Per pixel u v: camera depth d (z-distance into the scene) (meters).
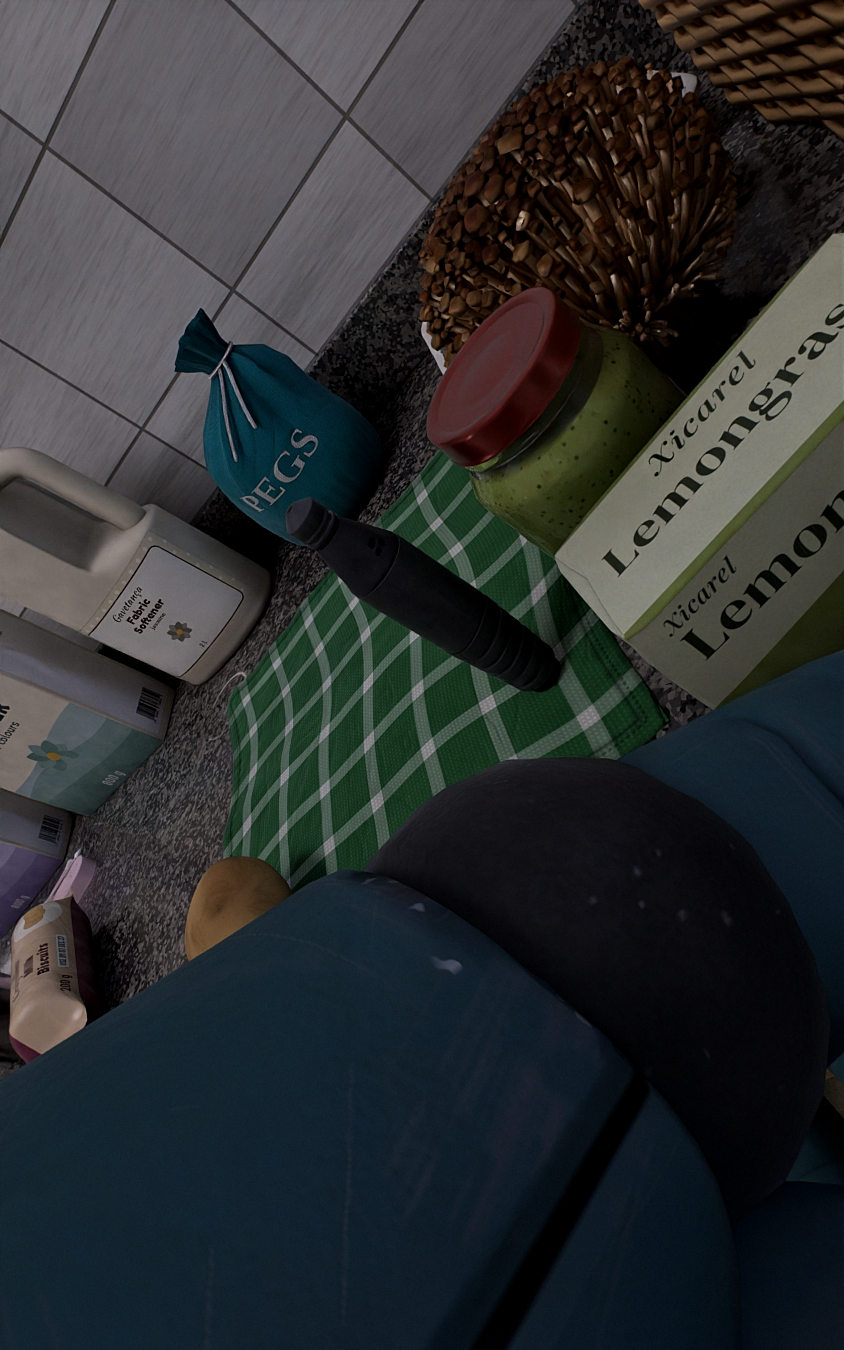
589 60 0.533
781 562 0.213
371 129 0.561
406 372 0.666
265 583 0.692
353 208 0.594
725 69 0.396
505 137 0.310
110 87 0.530
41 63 0.517
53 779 0.784
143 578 0.638
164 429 0.696
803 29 0.289
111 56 0.519
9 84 0.523
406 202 0.595
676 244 0.309
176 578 0.647
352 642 0.523
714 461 0.222
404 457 0.598
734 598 0.216
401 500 0.562
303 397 0.569
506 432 0.256
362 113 0.554
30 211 0.573
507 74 0.548
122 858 0.696
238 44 0.521
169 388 0.672
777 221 0.368
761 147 0.406
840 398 0.196
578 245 0.296
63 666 0.718
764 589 0.216
